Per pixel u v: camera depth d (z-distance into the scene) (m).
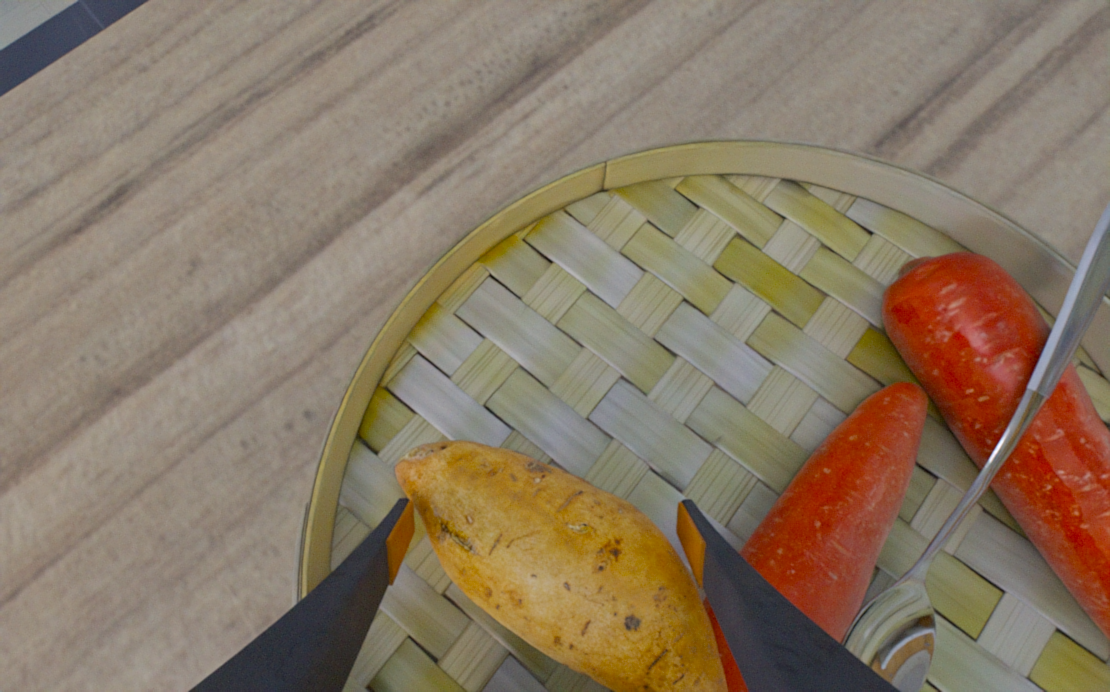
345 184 0.243
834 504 0.171
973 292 0.171
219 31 0.267
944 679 0.182
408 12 0.265
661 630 0.140
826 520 0.169
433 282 0.204
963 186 0.232
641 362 0.213
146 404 0.221
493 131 0.247
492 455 0.168
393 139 0.248
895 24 0.253
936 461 0.200
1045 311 0.207
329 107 0.253
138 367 0.225
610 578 0.144
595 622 0.141
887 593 0.170
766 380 0.210
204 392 0.221
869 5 0.256
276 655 0.099
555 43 0.258
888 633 0.180
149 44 0.266
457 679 0.186
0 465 0.217
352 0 0.268
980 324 0.169
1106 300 0.187
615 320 0.216
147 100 0.258
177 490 0.212
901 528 0.195
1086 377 0.201
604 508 0.157
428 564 0.196
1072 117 0.238
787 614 0.110
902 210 0.217
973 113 0.240
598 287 0.219
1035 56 0.246
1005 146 0.235
